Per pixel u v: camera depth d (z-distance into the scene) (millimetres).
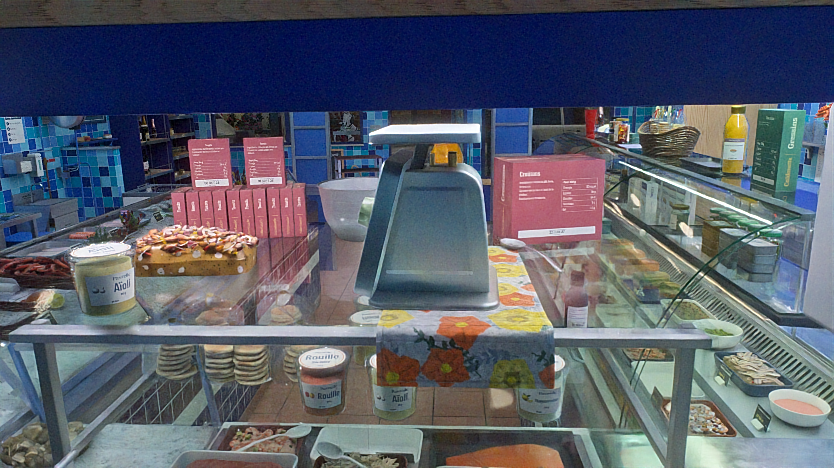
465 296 891
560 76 657
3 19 683
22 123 5685
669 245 2303
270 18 664
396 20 655
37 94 698
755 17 631
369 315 1212
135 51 680
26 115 705
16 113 705
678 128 2666
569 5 642
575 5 642
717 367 2052
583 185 1233
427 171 877
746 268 1809
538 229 1237
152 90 689
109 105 696
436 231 892
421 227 893
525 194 1215
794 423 1669
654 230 2489
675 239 3392
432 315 843
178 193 1288
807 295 887
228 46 672
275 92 681
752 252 1776
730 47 640
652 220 3643
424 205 885
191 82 684
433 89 669
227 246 1063
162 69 683
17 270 2642
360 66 668
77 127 5981
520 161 1221
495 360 783
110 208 6358
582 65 653
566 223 1245
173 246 1048
